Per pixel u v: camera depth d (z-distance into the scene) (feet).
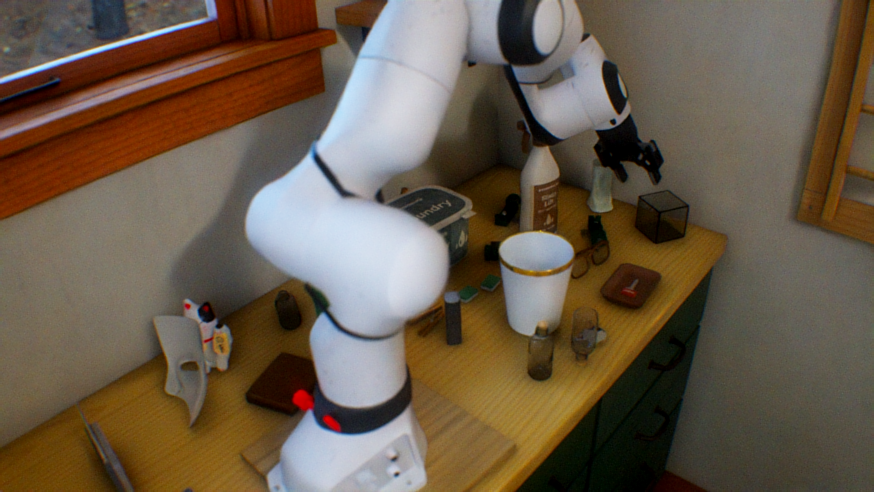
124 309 3.278
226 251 3.693
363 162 2.197
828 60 3.436
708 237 4.358
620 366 3.367
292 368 3.311
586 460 3.633
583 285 3.941
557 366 3.333
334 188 2.162
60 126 2.585
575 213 4.718
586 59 3.532
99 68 2.982
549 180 4.136
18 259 2.743
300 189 2.184
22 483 2.702
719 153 4.179
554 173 4.147
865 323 3.937
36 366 2.961
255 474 2.786
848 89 3.376
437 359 3.423
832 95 3.455
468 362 3.392
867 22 3.079
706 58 3.950
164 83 2.909
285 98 3.596
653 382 4.268
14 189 2.587
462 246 4.186
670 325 4.055
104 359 3.266
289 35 3.457
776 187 4.002
